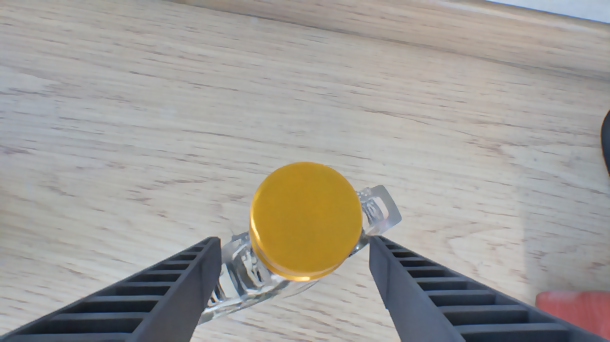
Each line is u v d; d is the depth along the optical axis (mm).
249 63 287
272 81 283
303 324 225
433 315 82
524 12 264
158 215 240
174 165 253
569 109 299
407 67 299
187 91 273
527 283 246
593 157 285
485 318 84
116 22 289
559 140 288
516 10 264
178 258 122
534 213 264
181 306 99
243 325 222
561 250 256
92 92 266
